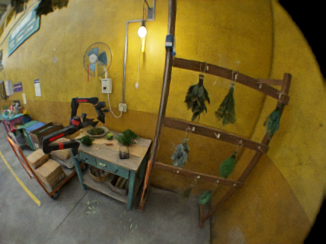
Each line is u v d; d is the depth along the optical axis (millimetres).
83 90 1342
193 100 487
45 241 766
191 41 700
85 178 1470
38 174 1179
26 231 775
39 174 1151
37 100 1858
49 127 1814
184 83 905
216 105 868
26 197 1170
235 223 637
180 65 532
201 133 658
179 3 538
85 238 919
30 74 1629
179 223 1120
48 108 1802
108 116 1379
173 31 460
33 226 863
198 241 880
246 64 576
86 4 755
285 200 255
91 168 1496
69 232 940
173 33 467
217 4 406
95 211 1234
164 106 698
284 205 248
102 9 763
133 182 994
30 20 999
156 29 750
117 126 1395
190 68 519
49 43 1169
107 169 1019
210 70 477
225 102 467
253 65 545
